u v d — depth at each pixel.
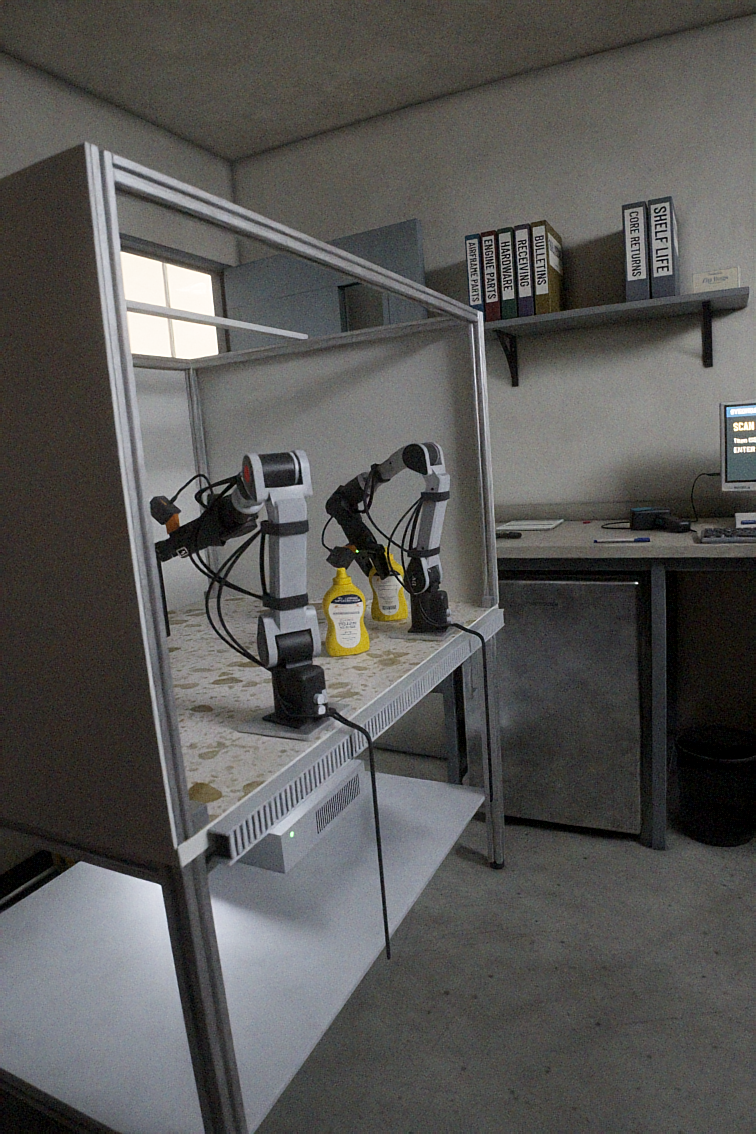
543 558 2.043
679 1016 1.424
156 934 1.483
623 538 2.027
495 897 1.889
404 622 1.799
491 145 2.454
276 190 2.855
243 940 1.448
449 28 2.060
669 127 2.199
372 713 1.198
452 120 2.497
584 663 2.034
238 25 1.960
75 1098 1.075
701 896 1.806
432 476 1.580
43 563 0.817
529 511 2.614
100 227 0.704
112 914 1.561
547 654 2.079
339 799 1.914
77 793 0.866
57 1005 1.284
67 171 0.700
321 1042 1.443
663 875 1.913
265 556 2.249
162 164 2.564
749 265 2.174
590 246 2.373
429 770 2.690
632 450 2.434
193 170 2.719
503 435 2.625
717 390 2.282
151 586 0.779
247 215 0.925
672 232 2.029
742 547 1.774
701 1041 1.354
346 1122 1.250
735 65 2.083
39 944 1.466
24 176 0.728
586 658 2.029
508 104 2.402
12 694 0.890
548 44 2.179
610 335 2.398
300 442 2.118
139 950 1.434
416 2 1.918
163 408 2.146
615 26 2.089
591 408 2.469
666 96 2.185
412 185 2.605
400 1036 1.444
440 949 1.703
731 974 1.524
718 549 1.800
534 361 2.527
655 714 1.974
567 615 2.032
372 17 1.976
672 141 2.203
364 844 1.787
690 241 2.236
